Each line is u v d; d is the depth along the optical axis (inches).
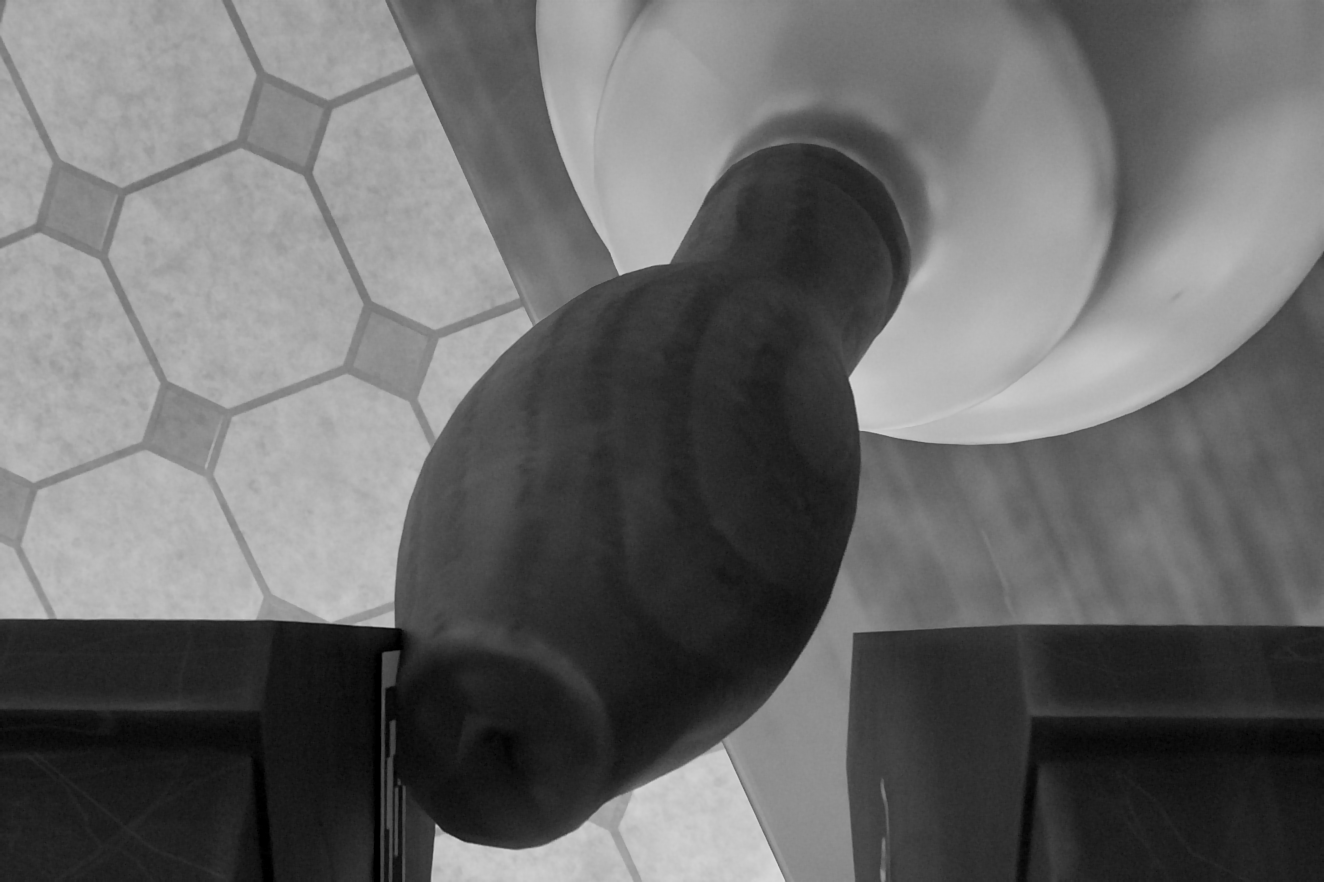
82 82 50.75
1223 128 11.09
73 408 52.95
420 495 7.18
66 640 4.45
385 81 49.20
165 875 4.17
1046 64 9.89
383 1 48.74
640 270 8.03
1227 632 4.40
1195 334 11.88
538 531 6.73
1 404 53.34
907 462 12.79
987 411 12.18
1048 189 9.97
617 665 6.54
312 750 5.01
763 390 7.35
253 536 52.80
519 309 49.91
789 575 7.12
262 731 4.35
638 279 7.84
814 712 13.31
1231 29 11.03
